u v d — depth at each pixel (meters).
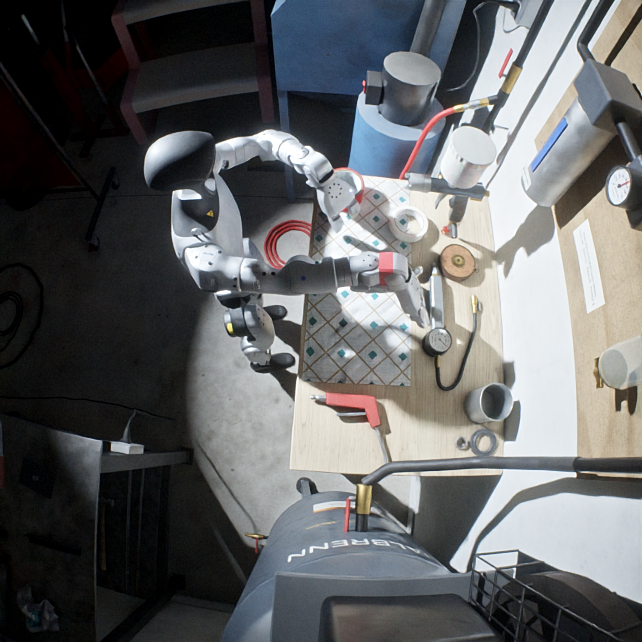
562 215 0.653
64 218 2.049
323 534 0.735
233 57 1.917
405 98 0.974
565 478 0.595
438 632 0.293
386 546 0.625
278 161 2.094
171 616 1.262
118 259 1.969
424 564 0.559
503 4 0.667
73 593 0.722
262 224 2.038
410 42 1.052
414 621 0.322
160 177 0.606
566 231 0.641
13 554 0.735
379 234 1.020
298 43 1.097
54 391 1.747
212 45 2.534
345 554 0.575
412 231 1.027
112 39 2.210
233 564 1.547
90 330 1.849
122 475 1.421
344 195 0.885
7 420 0.846
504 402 0.836
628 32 0.379
